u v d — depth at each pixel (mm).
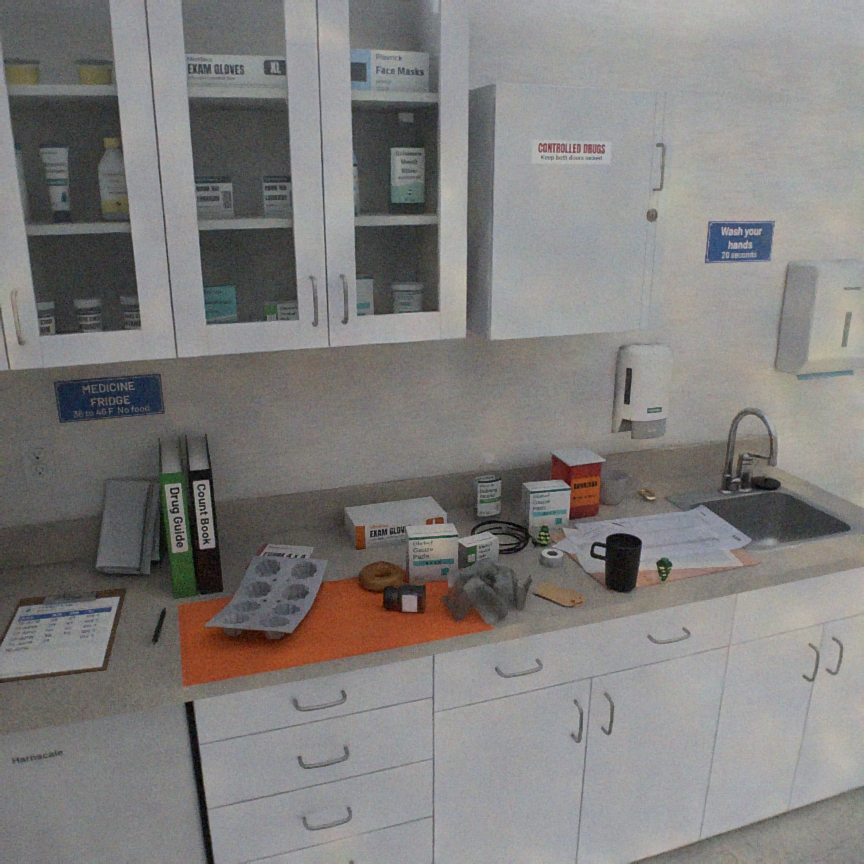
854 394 2610
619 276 1881
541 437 2261
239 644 1548
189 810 1563
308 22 1455
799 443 2593
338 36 1479
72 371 1802
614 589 1741
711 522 2079
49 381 1792
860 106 2285
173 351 1553
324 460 2068
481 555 1853
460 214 1659
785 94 2191
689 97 2099
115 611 1655
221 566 1865
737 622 1864
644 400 2224
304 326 1623
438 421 2141
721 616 1841
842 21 2182
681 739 1923
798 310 2336
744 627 1877
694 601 1763
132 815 1524
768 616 1894
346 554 1926
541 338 2168
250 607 1647
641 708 1845
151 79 1416
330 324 1639
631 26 1989
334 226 1582
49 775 1443
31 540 1845
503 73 1920
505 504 2222
